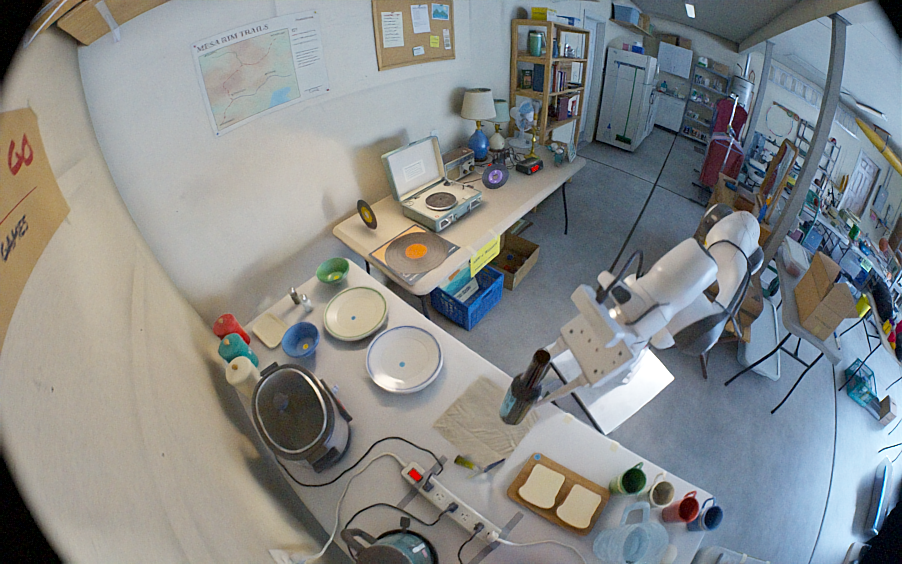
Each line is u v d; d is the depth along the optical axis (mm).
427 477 680
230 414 771
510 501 649
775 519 640
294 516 585
